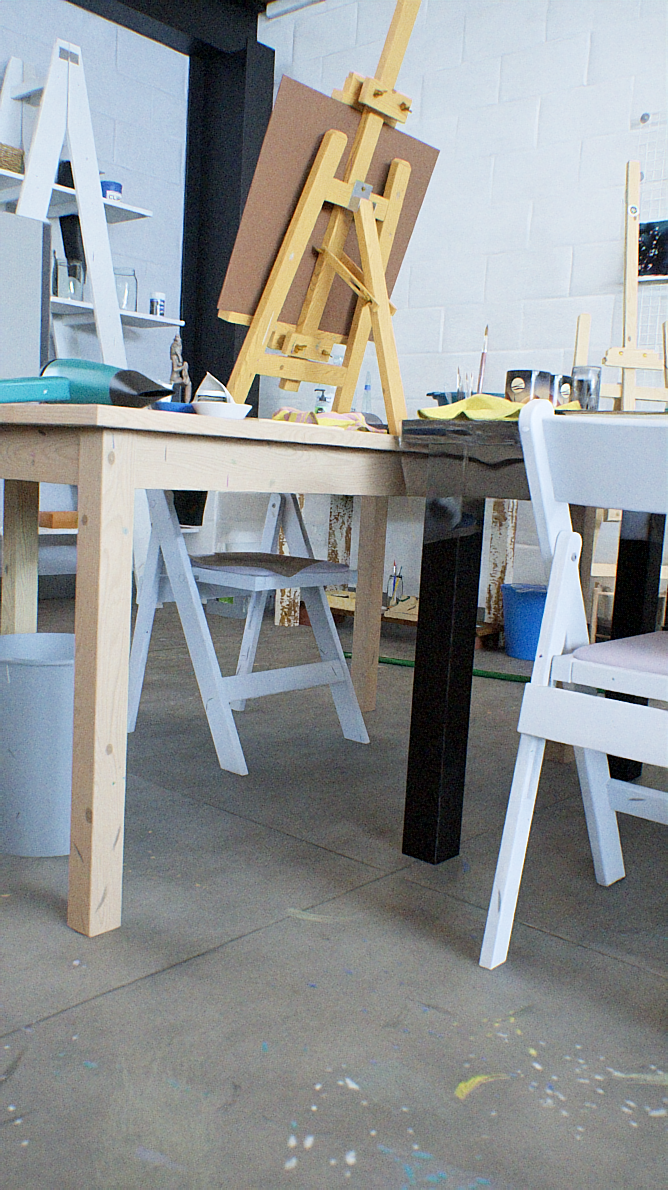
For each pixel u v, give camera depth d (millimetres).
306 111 1874
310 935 1484
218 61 4914
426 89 4461
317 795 2120
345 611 4232
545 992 1357
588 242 4009
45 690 1658
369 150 2002
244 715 2758
